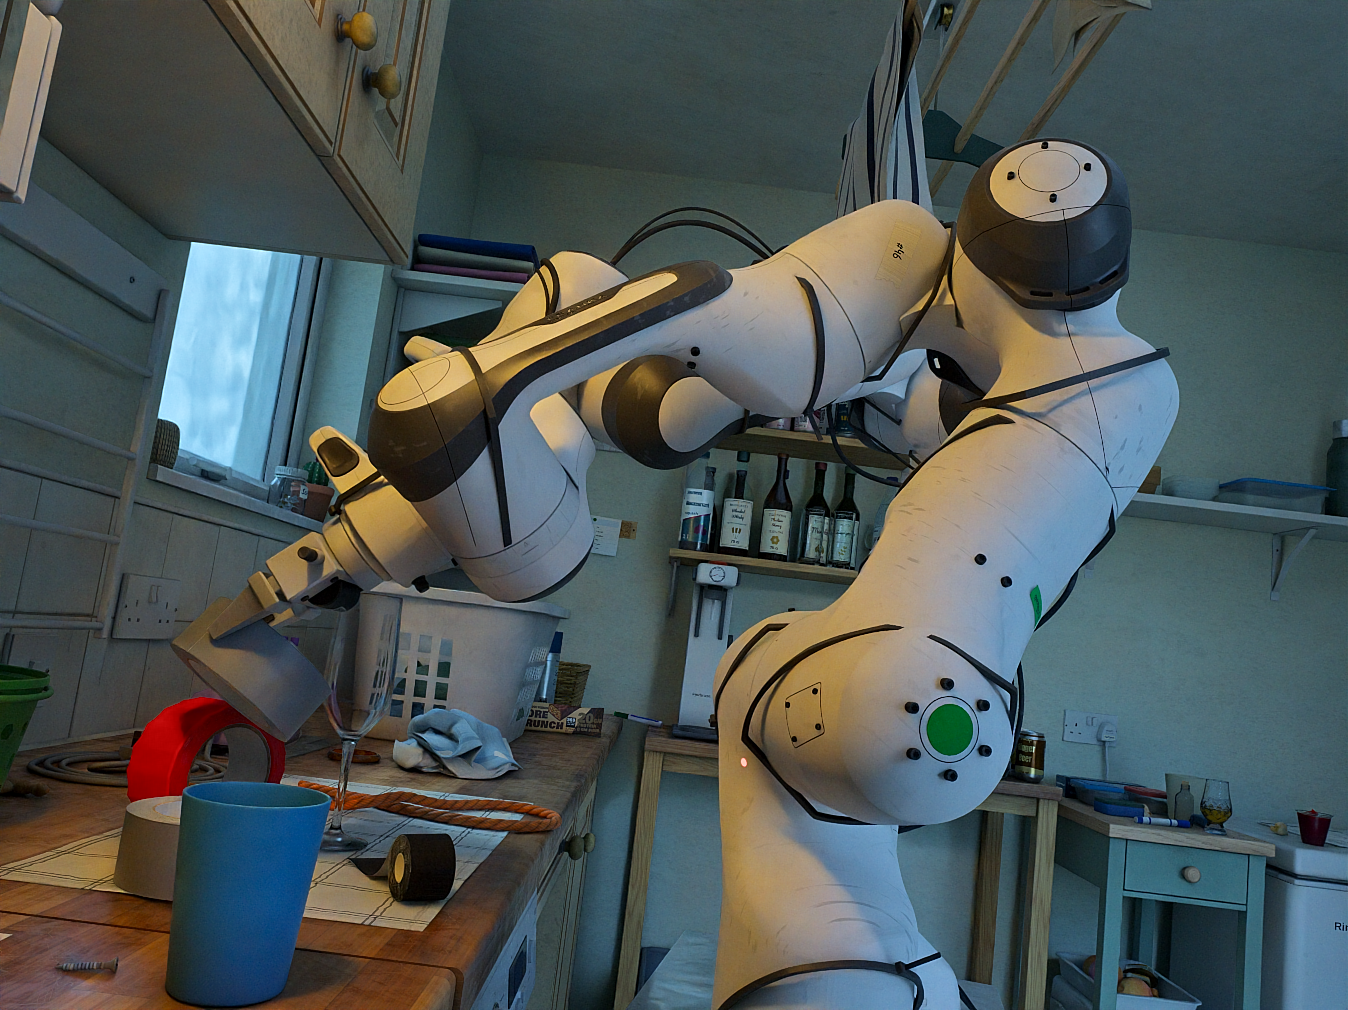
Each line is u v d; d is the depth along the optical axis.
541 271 0.883
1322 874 2.163
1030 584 0.564
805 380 0.688
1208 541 2.857
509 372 0.621
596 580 2.835
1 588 1.089
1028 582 0.563
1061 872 2.735
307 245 1.293
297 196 1.140
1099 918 2.213
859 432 1.187
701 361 0.669
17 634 1.114
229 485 1.867
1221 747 2.781
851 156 1.875
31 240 1.035
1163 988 2.429
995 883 2.678
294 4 0.897
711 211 0.998
